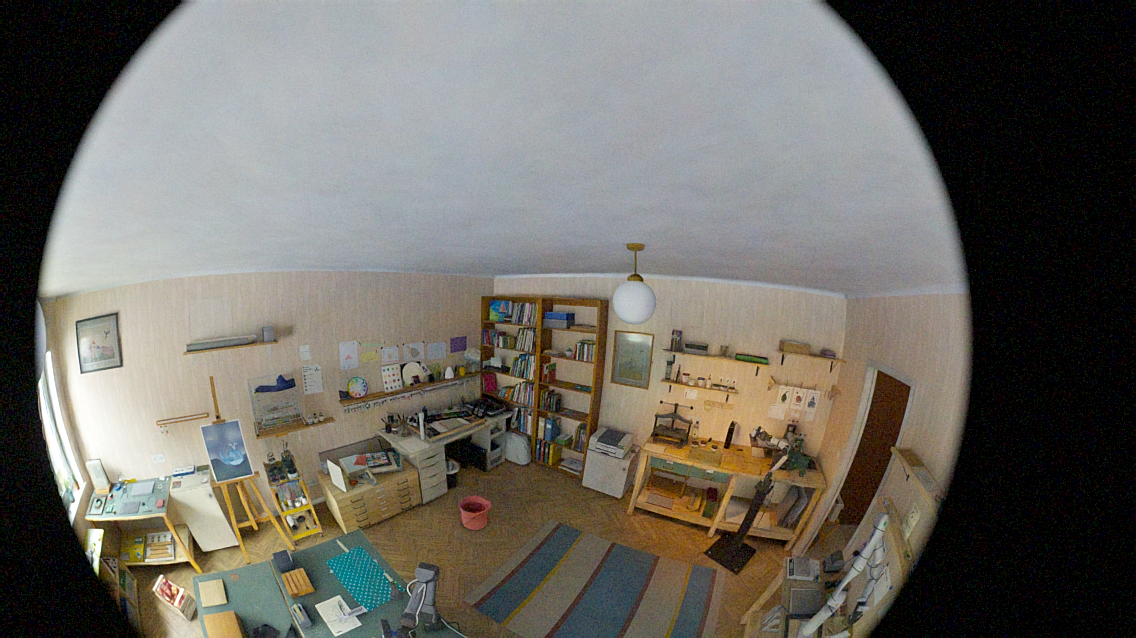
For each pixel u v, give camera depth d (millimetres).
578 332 3634
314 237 1266
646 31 168
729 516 2039
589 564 2058
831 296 1584
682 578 1660
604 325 3287
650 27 159
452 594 1743
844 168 204
